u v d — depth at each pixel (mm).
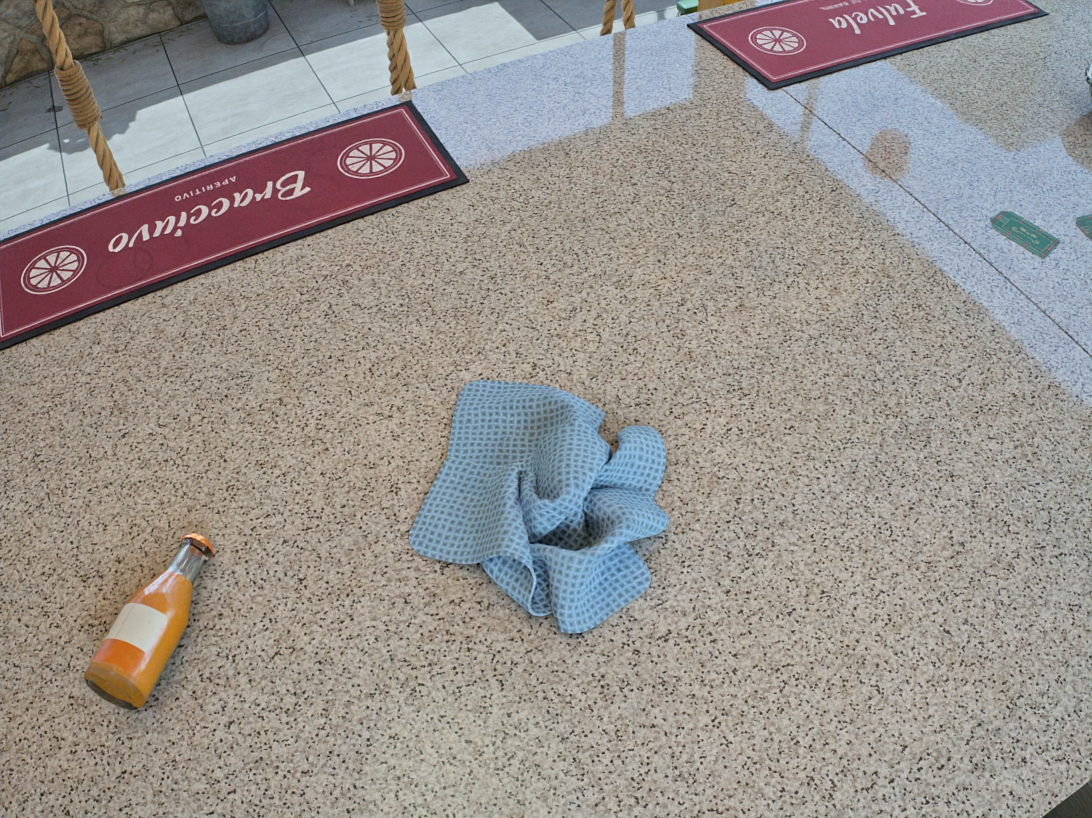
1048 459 878
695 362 967
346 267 1071
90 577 816
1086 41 1411
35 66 3180
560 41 3166
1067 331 987
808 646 765
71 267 1085
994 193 1143
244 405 943
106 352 996
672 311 1014
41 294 1056
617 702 739
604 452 838
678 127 1234
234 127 2893
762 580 806
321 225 1116
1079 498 848
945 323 997
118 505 866
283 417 932
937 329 991
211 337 1006
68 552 833
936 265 1056
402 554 830
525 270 1060
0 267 1092
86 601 800
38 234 1130
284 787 696
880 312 1009
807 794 685
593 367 965
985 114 1260
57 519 856
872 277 1044
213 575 817
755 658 760
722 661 759
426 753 714
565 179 1165
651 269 1057
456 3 3374
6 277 1079
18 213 2665
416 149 1208
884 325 996
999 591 789
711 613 787
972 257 1065
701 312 1012
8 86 3179
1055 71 1343
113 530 848
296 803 687
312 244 1099
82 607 796
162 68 3171
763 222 1107
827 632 772
